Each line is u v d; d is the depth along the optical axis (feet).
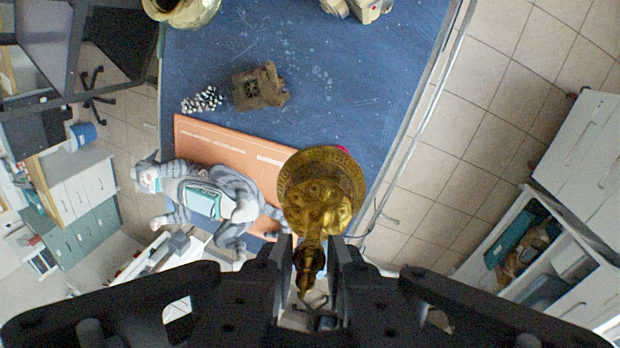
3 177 3.831
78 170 4.982
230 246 1.739
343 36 1.297
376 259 5.250
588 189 1.969
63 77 2.429
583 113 2.243
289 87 1.525
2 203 3.975
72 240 5.395
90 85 4.705
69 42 2.093
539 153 3.265
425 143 3.833
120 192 6.885
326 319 6.542
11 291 4.049
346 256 0.285
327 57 1.379
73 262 5.529
